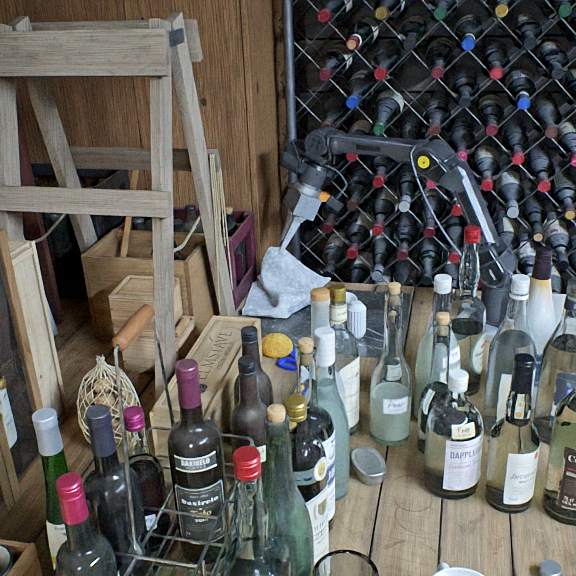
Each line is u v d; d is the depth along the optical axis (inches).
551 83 80.72
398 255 80.86
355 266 88.67
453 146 77.79
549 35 80.48
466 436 43.60
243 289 72.83
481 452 45.21
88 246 66.03
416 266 83.73
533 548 41.91
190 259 61.36
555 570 39.53
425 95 84.42
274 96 79.53
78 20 71.92
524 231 88.47
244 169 74.50
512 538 42.67
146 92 73.45
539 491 46.14
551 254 49.88
